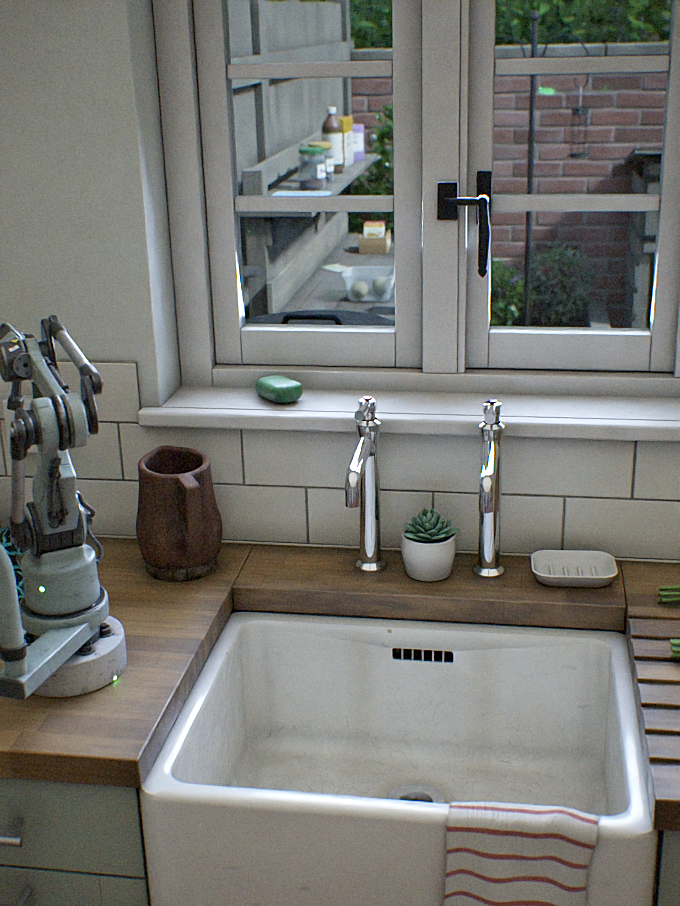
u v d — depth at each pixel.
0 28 1.668
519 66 1.708
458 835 1.292
